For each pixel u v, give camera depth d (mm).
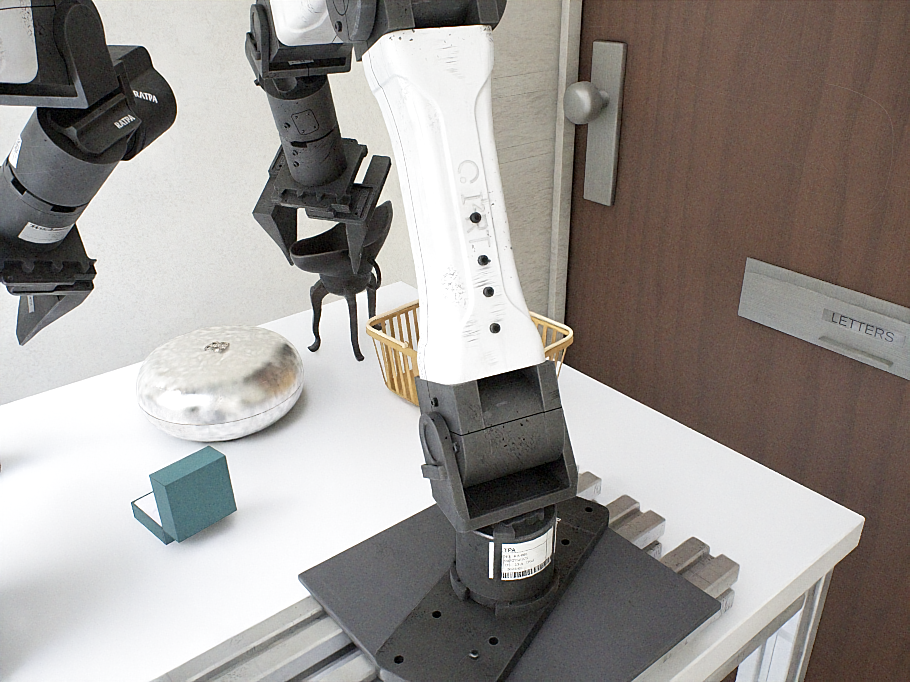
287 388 761
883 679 981
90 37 482
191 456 625
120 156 527
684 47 943
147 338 1287
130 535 644
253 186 1309
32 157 506
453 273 448
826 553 622
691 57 940
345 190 779
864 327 863
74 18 467
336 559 551
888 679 975
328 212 779
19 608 576
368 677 474
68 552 627
